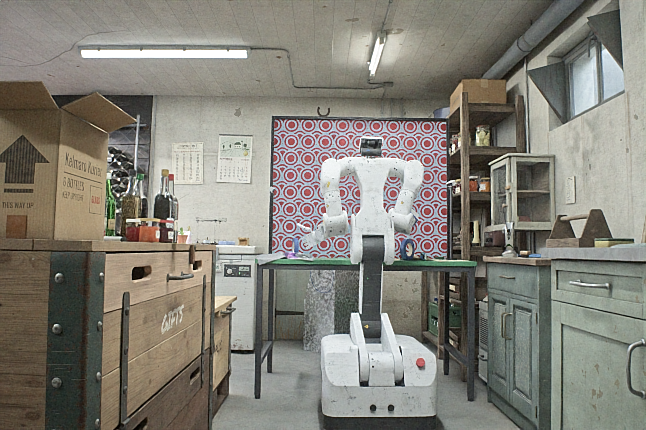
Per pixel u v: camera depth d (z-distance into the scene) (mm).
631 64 2207
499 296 2672
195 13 3123
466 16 3107
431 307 4505
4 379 949
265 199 4785
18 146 1150
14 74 4242
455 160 3868
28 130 1153
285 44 3604
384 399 2238
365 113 4853
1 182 1143
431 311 4501
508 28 3258
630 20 2210
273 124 3597
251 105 4853
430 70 4081
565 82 3049
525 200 3296
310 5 3008
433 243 3545
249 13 3121
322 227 2984
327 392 2248
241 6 3029
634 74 2185
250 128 4837
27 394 947
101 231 1388
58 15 3135
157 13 3122
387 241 2633
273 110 4852
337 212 2650
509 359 2503
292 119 3619
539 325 2170
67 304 958
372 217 2660
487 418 2535
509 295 2527
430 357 2322
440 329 3947
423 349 2411
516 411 2418
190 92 4761
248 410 2627
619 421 1323
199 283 1879
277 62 3962
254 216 4773
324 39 3507
